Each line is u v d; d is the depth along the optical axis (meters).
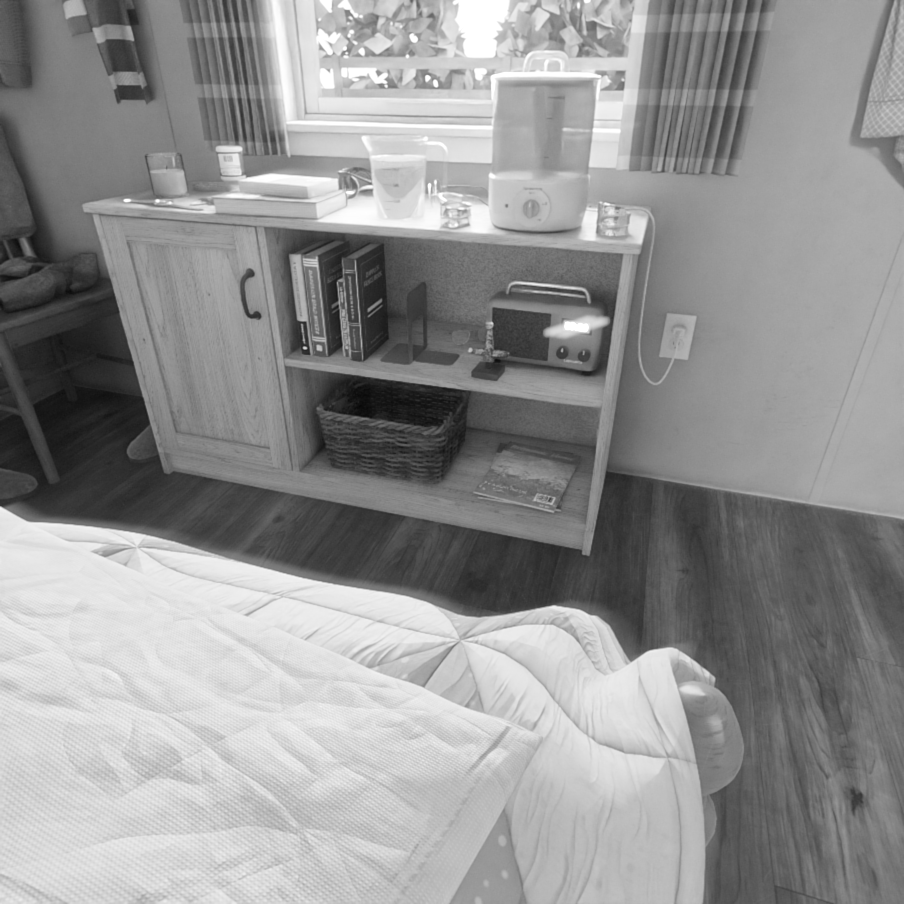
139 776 0.180
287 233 1.414
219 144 1.581
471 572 1.437
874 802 0.987
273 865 0.176
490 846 0.282
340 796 0.198
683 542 1.534
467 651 0.357
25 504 1.656
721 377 1.582
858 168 1.294
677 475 1.750
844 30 1.197
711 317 1.519
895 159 1.269
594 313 1.319
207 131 1.570
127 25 1.527
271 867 0.176
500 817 0.289
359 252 1.409
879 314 1.408
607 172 1.433
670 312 1.542
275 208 1.286
